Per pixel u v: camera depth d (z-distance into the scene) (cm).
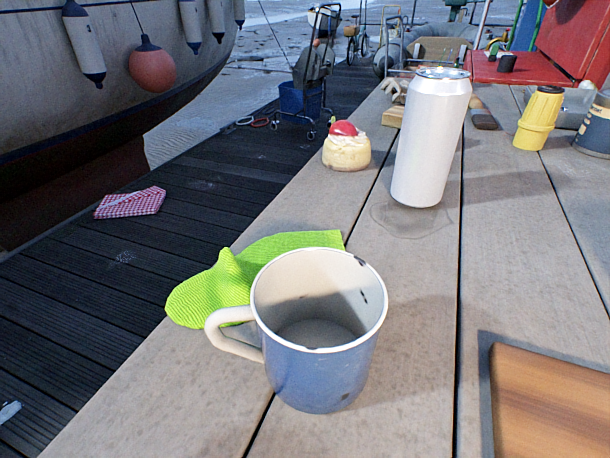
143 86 243.9
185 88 358.9
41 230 270.2
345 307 25.2
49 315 134.9
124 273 154.6
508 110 73.9
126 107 269.6
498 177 47.8
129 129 301.1
